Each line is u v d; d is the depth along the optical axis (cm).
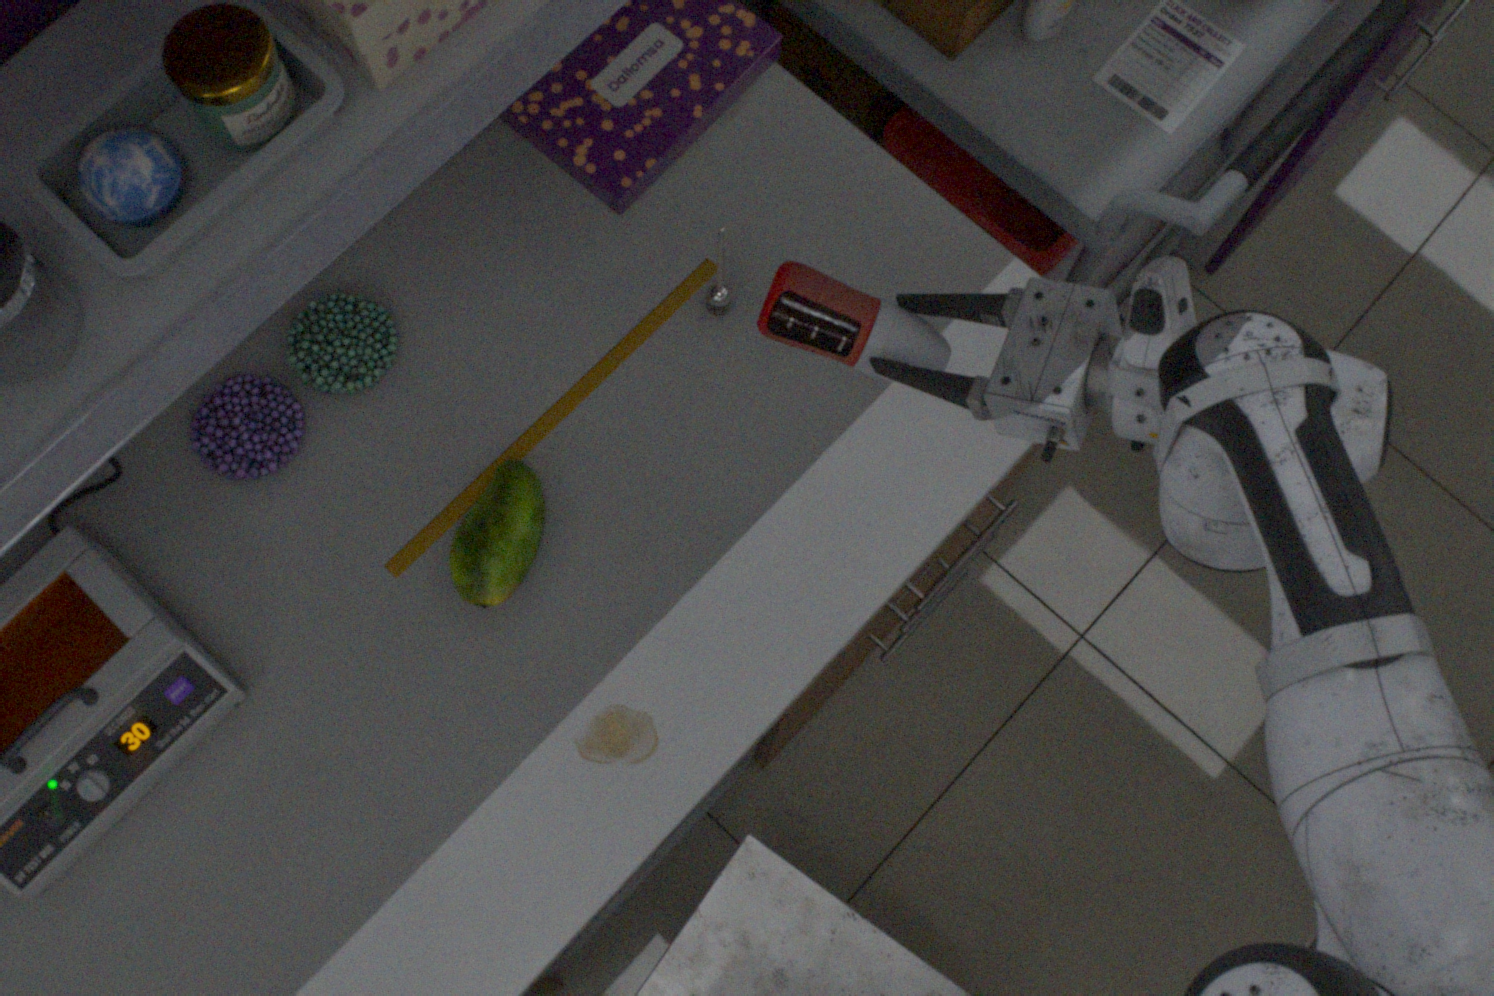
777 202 144.7
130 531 133.7
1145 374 99.3
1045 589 225.8
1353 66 139.8
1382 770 72.2
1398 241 244.8
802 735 218.6
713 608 132.3
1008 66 154.4
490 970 122.7
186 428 136.8
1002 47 155.1
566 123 136.9
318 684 129.7
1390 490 231.4
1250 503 81.2
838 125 147.4
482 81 95.5
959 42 151.3
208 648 130.6
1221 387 84.3
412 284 141.5
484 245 142.9
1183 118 152.7
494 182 145.0
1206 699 221.0
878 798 215.9
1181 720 220.0
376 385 138.3
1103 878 212.9
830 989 119.0
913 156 185.6
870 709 219.9
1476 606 225.9
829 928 120.5
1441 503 230.9
